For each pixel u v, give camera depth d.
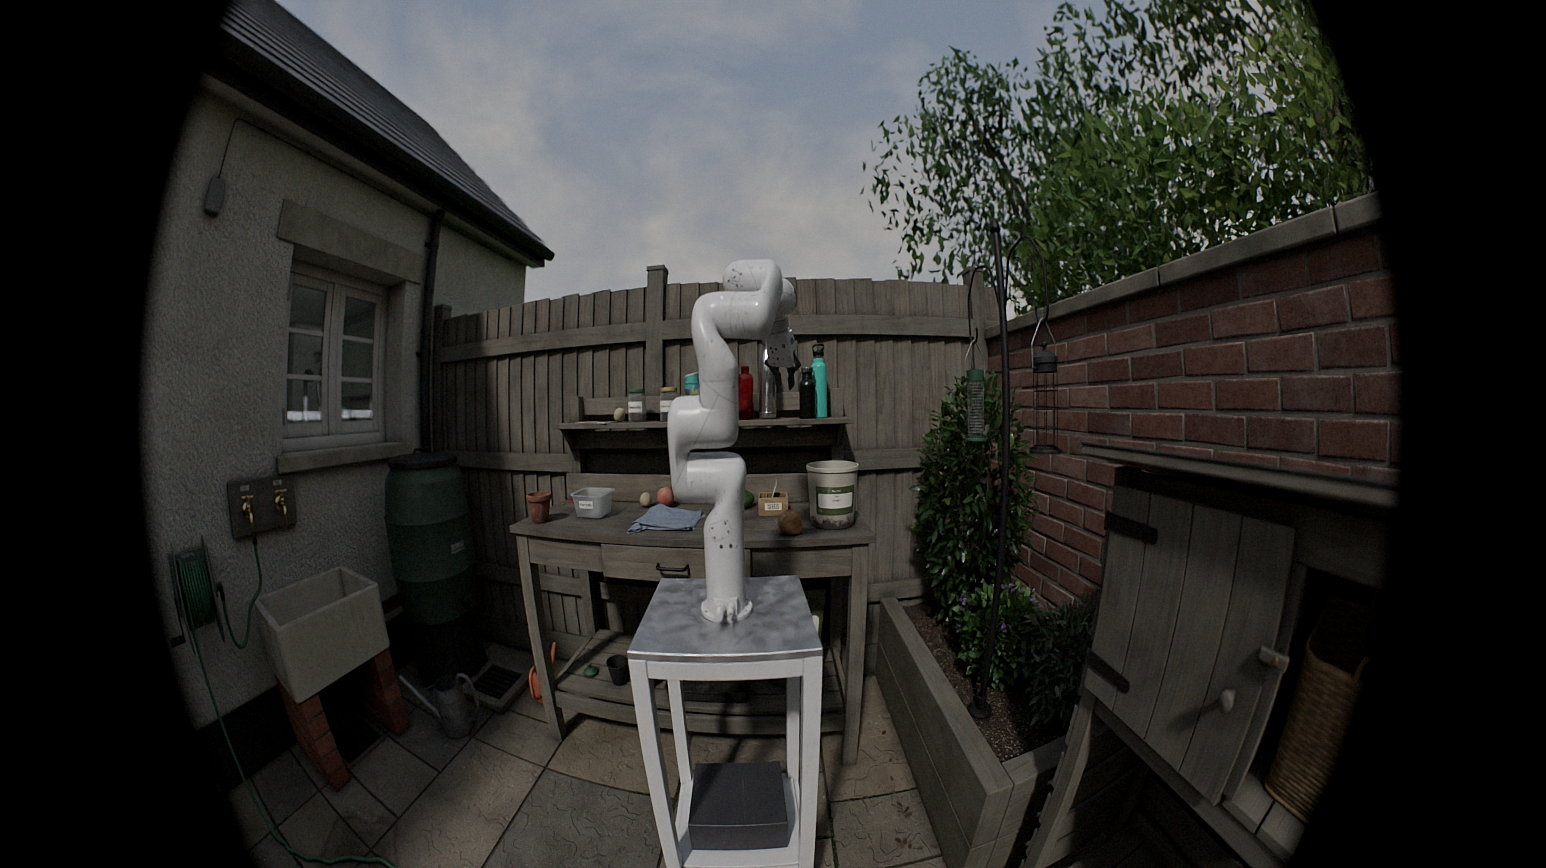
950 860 0.755
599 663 1.554
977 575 1.414
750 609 0.849
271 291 0.630
